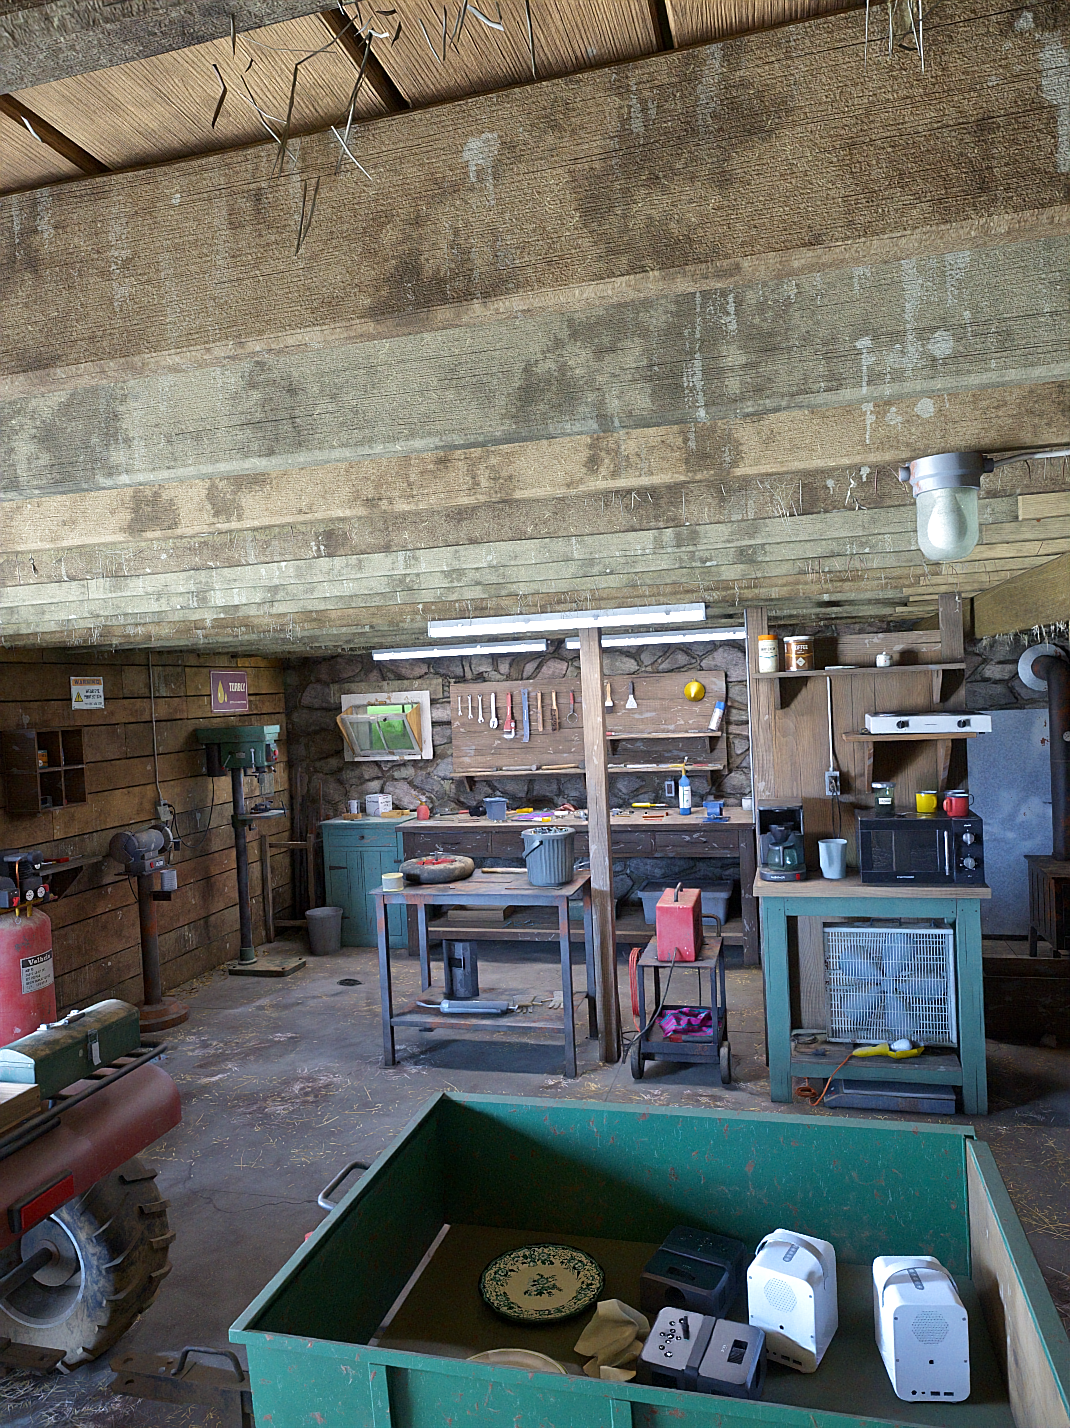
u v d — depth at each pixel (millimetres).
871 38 739
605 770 4490
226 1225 3259
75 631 4259
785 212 761
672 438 1576
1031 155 712
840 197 750
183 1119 4113
